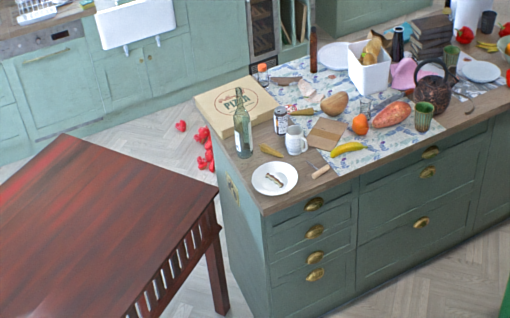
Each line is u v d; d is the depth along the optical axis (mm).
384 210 2552
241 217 2502
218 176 2724
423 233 2793
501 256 3034
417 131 2395
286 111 2408
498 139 2673
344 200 2375
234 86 2728
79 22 3788
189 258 2444
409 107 2420
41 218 2450
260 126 2534
